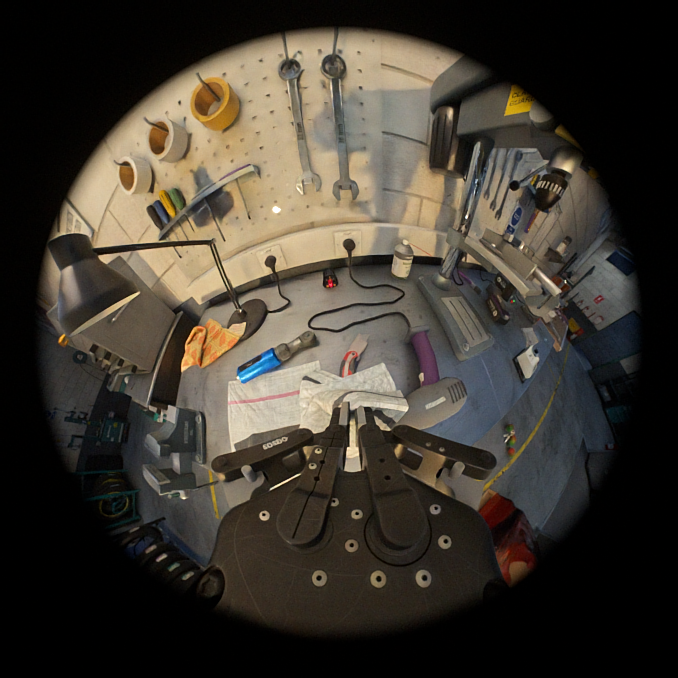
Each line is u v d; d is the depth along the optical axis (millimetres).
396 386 264
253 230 309
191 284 332
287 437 59
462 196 135
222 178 121
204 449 171
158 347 260
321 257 417
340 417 84
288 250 372
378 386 261
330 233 350
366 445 53
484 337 257
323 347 329
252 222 285
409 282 437
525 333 252
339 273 485
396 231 353
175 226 154
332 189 254
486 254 131
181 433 141
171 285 319
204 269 356
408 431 58
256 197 222
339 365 302
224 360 329
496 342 271
